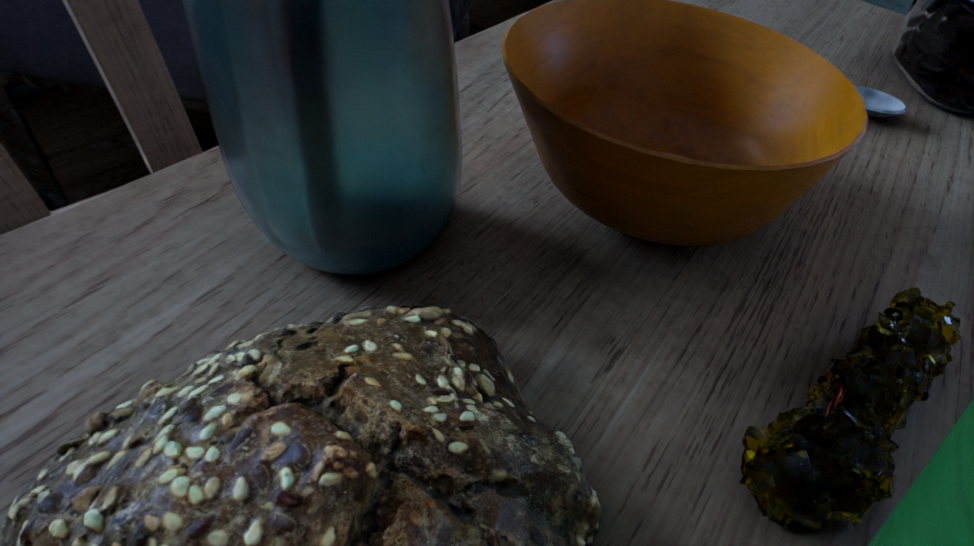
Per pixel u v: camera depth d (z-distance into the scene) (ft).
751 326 0.734
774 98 0.923
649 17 0.933
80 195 4.052
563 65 0.877
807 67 0.886
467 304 0.679
